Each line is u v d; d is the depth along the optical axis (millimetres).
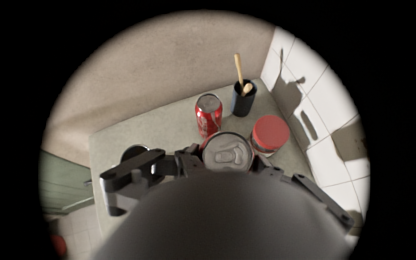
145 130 432
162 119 436
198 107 299
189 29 269
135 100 409
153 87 389
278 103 419
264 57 394
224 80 446
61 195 873
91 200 1173
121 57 278
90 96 337
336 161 287
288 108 387
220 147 145
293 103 360
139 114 469
